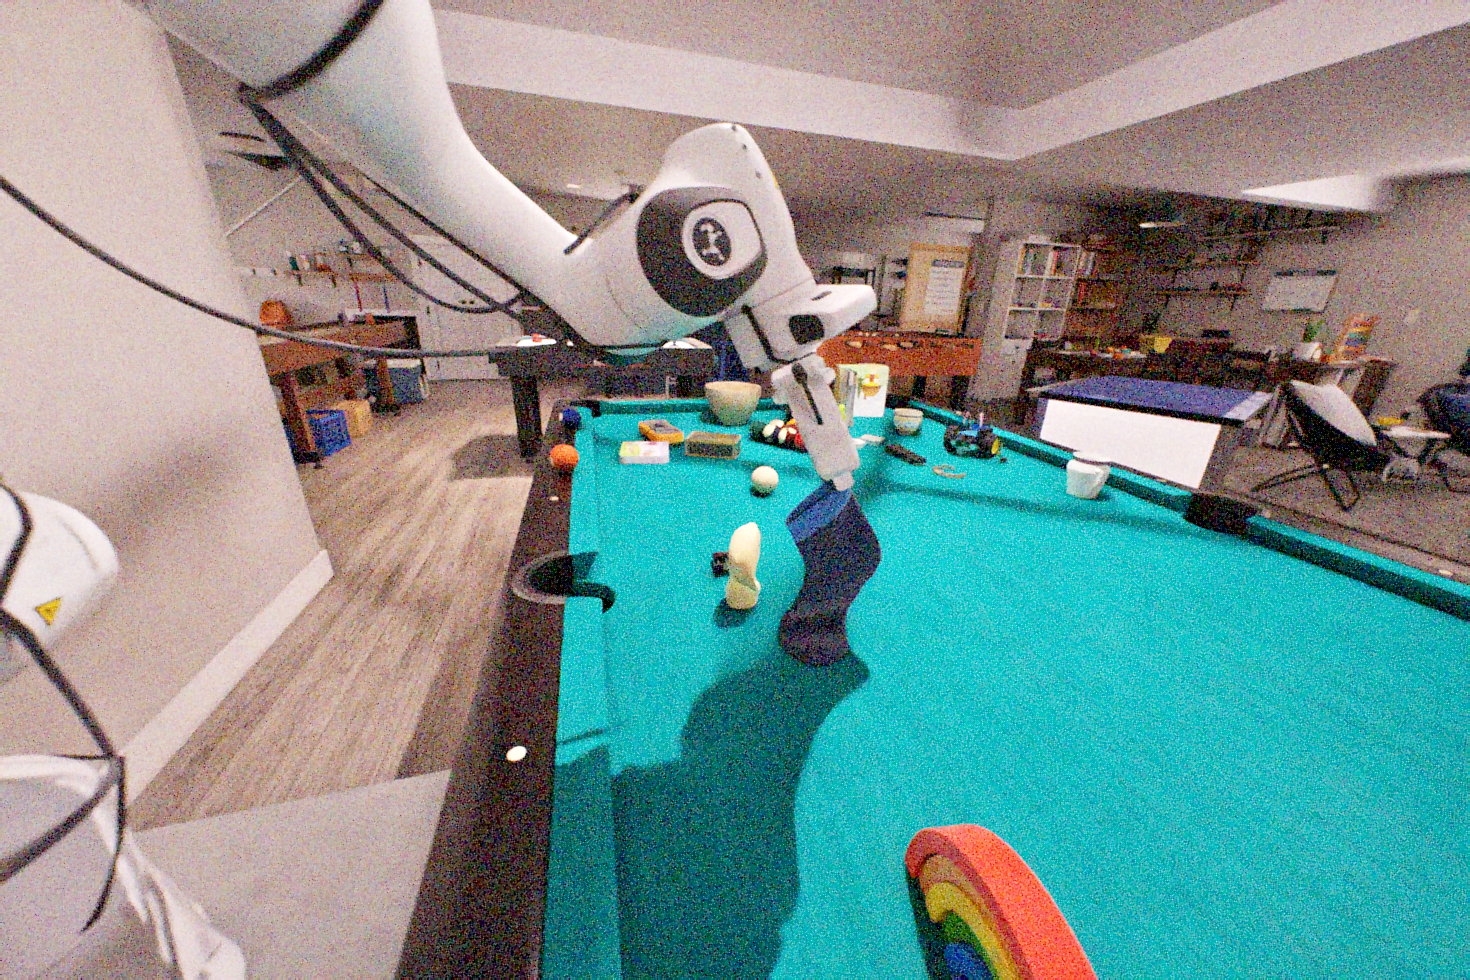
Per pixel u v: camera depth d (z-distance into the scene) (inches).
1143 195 225.13
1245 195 167.08
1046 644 25.71
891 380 264.63
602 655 21.34
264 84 10.02
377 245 236.68
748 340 17.57
